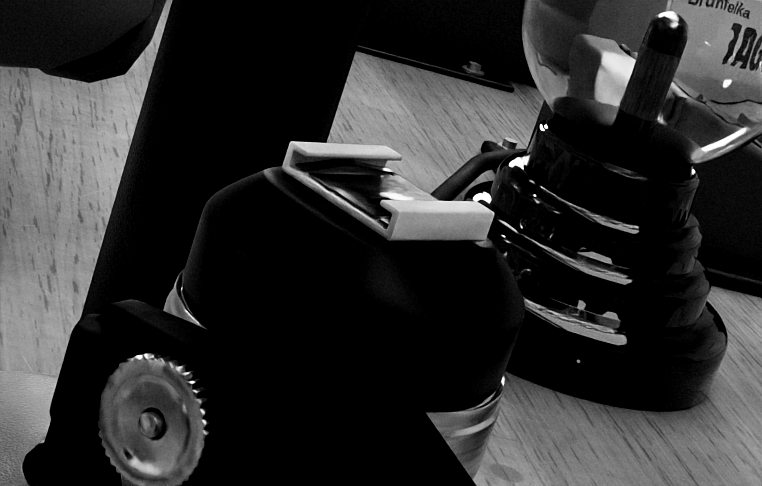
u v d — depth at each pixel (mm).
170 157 388
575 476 534
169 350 229
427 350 234
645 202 600
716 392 635
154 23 176
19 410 448
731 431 606
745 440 603
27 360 491
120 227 398
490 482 512
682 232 608
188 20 383
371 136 790
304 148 247
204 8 380
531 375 589
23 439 433
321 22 380
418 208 238
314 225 237
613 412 589
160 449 226
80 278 552
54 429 415
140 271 394
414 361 234
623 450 563
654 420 593
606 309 594
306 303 231
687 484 554
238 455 222
